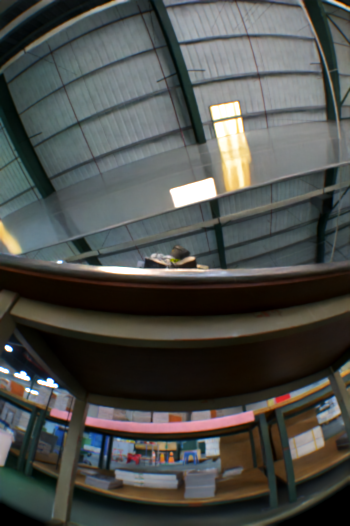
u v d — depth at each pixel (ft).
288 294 0.886
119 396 1.713
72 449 0.980
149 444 10.601
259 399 1.596
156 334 0.838
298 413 3.575
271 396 1.591
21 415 5.578
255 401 1.584
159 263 1.475
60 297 0.926
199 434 3.794
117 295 0.891
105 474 2.399
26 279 0.889
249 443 3.702
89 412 19.043
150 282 0.880
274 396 1.579
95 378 1.453
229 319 0.905
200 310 0.924
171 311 0.929
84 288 0.882
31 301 0.938
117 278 0.878
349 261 0.882
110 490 1.196
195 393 1.578
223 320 0.902
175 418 4.022
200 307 0.914
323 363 1.544
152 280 0.876
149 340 0.817
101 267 0.913
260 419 2.173
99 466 3.248
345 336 1.252
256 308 0.925
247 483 1.211
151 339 0.815
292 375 1.561
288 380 1.645
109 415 4.097
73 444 1.044
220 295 0.876
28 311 0.869
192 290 0.862
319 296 0.911
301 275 0.863
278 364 1.323
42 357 1.093
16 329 0.903
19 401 3.220
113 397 1.730
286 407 2.166
